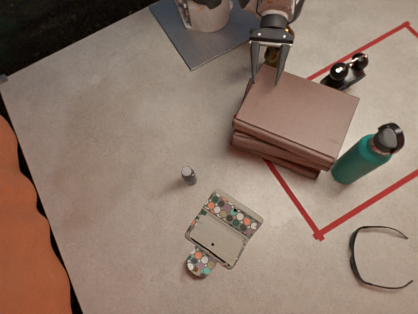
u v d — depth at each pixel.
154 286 0.760
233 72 0.947
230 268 0.755
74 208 0.842
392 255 0.742
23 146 0.918
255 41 0.687
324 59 0.938
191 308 0.737
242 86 0.928
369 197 0.791
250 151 0.831
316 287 0.731
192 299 0.743
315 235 0.770
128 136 0.902
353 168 0.695
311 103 0.717
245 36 0.978
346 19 0.981
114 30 1.038
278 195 0.811
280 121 0.708
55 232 0.824
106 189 0.853
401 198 0.784
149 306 0.745
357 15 0.982
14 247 0.668
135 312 0.743
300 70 0.931
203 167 0.852
